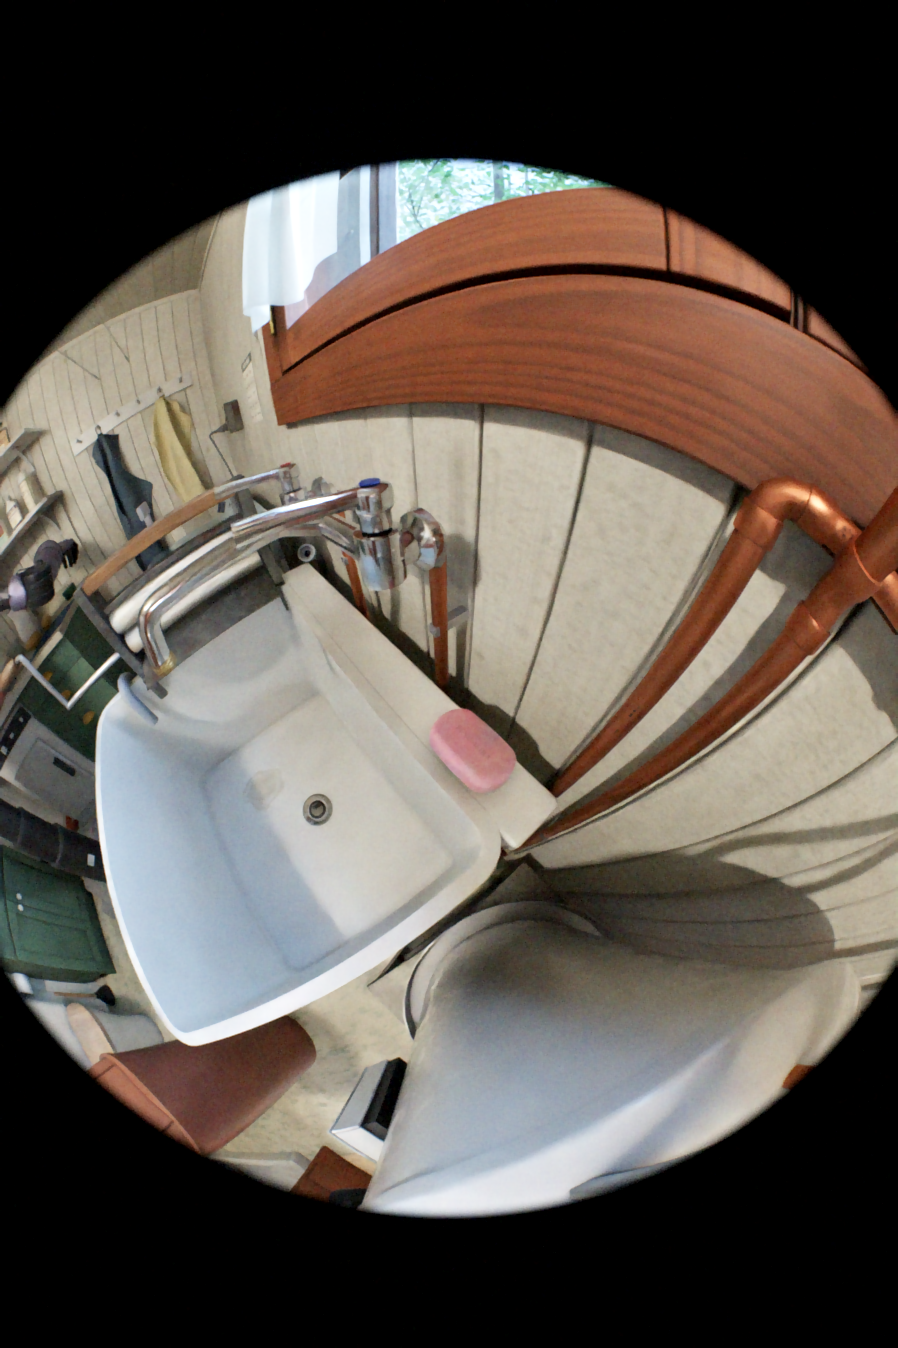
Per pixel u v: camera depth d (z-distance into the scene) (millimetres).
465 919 487
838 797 64
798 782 94
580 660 219
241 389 413
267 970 306
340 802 568
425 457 209
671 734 179
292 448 396
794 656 61
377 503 150
